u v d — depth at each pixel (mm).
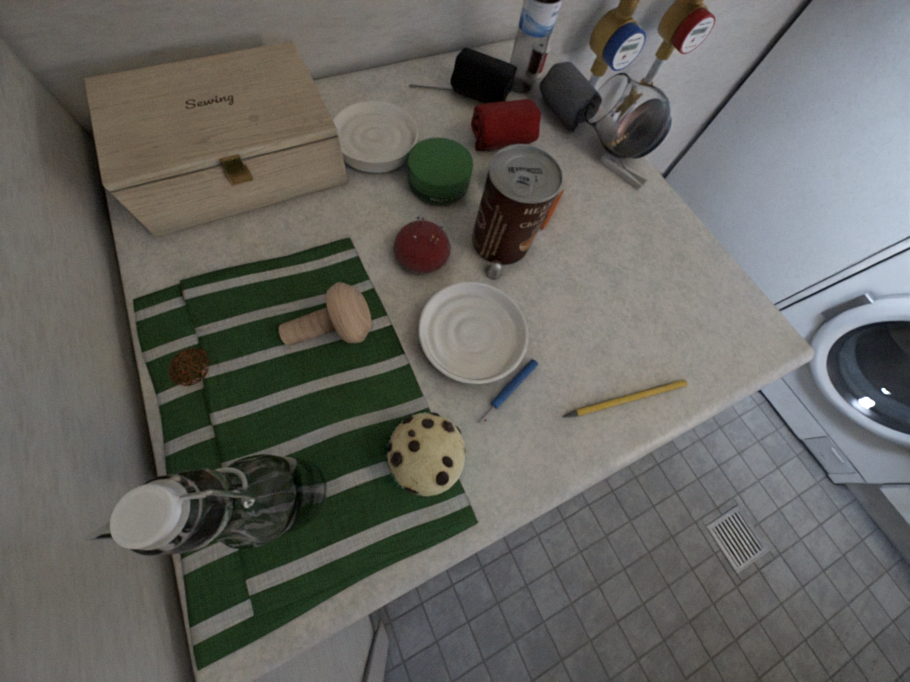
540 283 453
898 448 1080
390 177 500
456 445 319
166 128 394
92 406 313
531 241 434
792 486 1281
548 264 466
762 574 1164
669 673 1045
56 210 369
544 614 1075
